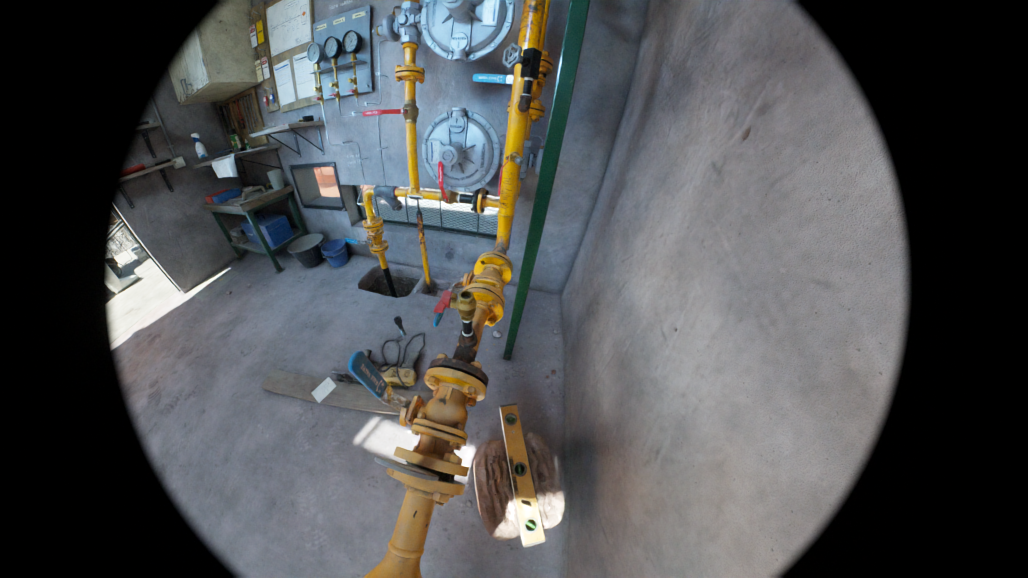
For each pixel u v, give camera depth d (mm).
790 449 98
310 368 773
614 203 785
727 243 258
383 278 1580
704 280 305
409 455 225
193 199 767
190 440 310
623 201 701
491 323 547
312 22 487
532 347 1099
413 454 226
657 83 452
